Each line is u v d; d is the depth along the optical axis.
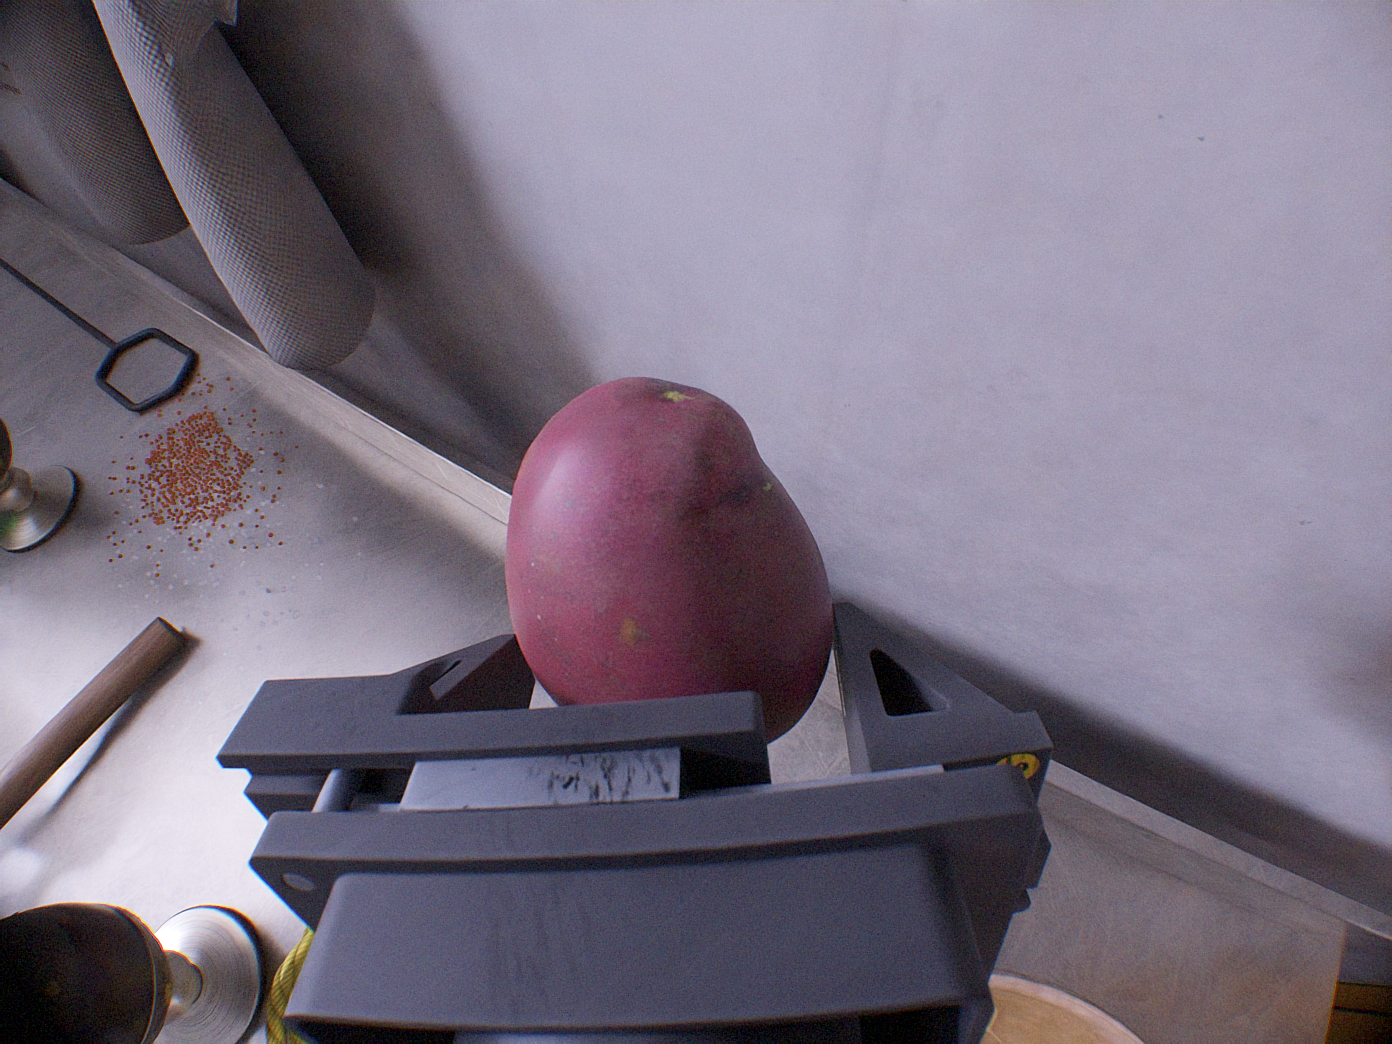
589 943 0.071
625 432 0.119
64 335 0.587
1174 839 0.293
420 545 0.455
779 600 0.122
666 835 0.078
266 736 0.096
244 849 0.344
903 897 0.072
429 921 0.074
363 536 0.459
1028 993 0.256
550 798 0.087
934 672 0.127
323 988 0.067
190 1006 0.284
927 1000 0.062
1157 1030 0.290
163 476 0.489
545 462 0.124
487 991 0.066
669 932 0.071
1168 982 0.302
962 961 0.065
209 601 0.430
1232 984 0.298
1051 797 0.326
